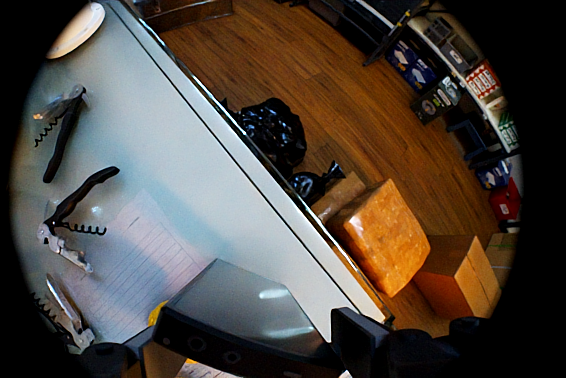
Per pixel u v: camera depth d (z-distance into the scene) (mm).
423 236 843
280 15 1506
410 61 1346
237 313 70
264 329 64
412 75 1421
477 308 752
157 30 1323
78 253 146
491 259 1161
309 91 1353
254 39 1411
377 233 801
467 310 783
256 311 79
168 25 1324
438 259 963
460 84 1086
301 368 50
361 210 816
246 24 1443
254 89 1312
